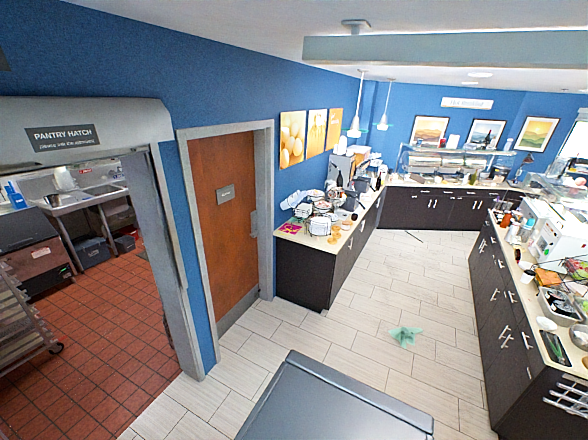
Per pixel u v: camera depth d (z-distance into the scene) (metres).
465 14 0.760
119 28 1.046
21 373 2.216
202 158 1.802
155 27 1.165
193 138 1.549
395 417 0.492
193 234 1.704
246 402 2.113
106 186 3.723
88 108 0.899
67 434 1.856
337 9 0.788
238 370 2.348
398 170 4.895
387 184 4.427
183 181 1.524
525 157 4.542
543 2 0.636
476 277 3.339
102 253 3.584
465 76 2.596
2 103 0.730
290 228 2.779
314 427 0.469
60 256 2.986
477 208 4.798
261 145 2.240
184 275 1.654
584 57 0.702
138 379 2.227
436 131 4.707
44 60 0.880
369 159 4.745
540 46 0.732
